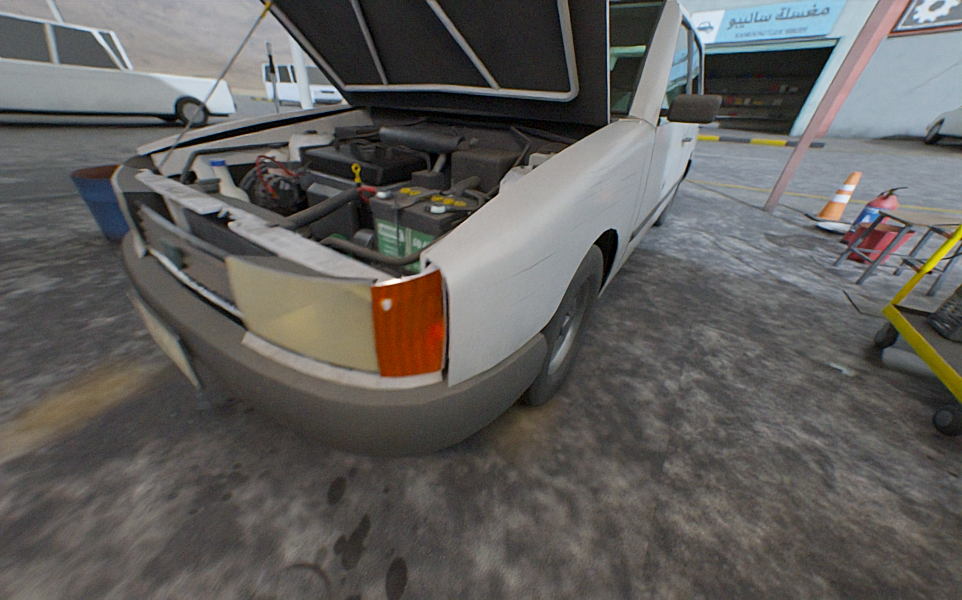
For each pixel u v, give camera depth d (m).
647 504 0.950
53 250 2.175
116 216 2.218
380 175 1.178
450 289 0.525
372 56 1.386
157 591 0.760
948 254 2.714
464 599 0.757
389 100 1.617
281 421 0.722
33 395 1.205
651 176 1.334
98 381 1.262
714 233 2.983
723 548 0.869
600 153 0.854
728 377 1.406
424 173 1.254
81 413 1.143
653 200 1.591
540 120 1.353
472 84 1.268
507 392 0.717
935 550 0.912
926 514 0.986
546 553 0.838
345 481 0.969
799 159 3.367
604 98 1.032
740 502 0.971
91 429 1.093
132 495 0.925
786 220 3.398
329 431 0.634
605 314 1.780
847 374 1.459
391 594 0.756
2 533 0.858
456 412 0.632
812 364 1.503
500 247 0.560
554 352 1.199
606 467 1.038
